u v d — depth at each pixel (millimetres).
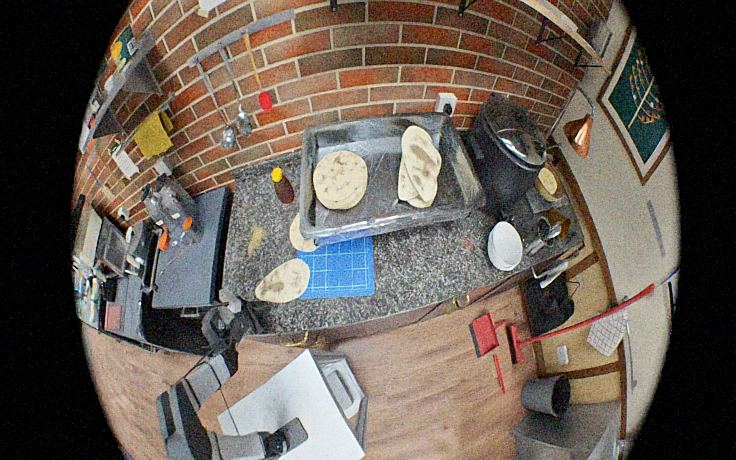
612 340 544
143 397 902
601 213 704
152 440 734
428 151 612
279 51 530
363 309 676
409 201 593
